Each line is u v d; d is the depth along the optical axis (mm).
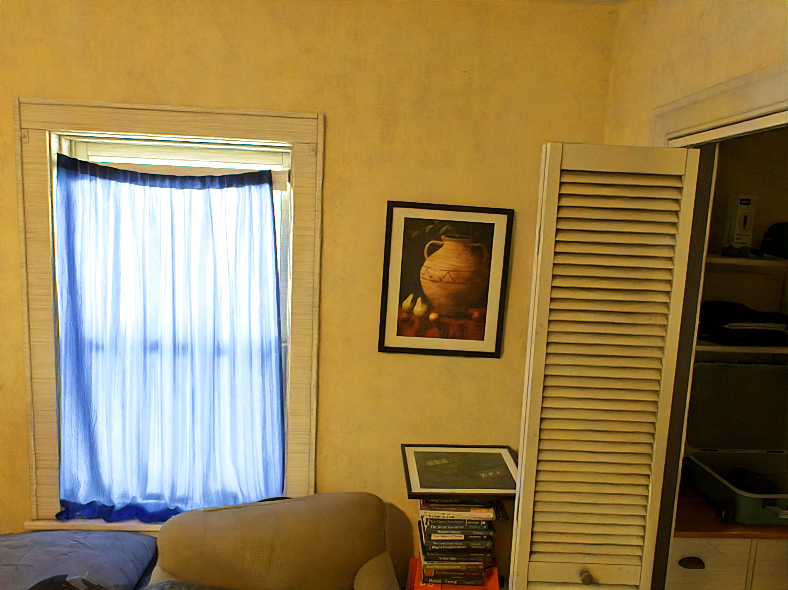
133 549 1799
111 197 1826
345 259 1893
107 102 1765
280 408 1957
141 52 1772
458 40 1817
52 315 1852
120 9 1752
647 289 1416
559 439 1469
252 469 1978
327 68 1807
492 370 1972
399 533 2036
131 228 1837
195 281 1861
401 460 1998
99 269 1879
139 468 1936
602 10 1824
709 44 1324
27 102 1754
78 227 1867
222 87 1798
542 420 1471
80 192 1844
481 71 1833
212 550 1648
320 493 1999
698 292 1525
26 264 1823
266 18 1777
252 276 1896
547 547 1512
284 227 1990
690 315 1533
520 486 1517
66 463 1897
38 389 1882
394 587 1652
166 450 1923
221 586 1632
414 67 1821
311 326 1901
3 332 1866
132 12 1755
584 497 1496
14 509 1949
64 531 1812
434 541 1819
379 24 1797
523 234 1913
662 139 1497
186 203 1838
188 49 1778
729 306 2336
